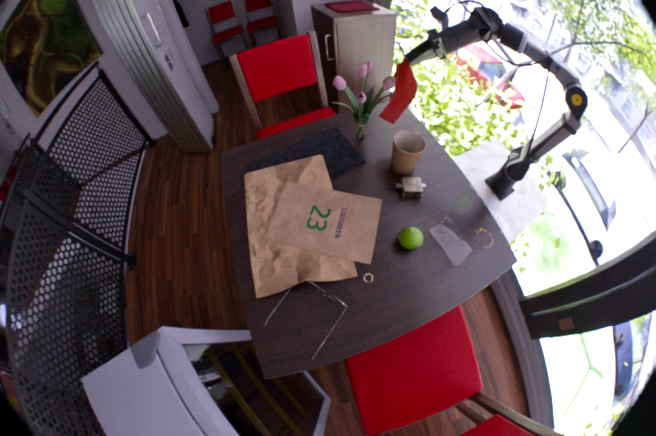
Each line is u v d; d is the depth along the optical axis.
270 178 0.640
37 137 0.559
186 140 1.681
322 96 1.161
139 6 0.724
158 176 1.748
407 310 0.431
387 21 1.040
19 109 0.730
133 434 0.184
